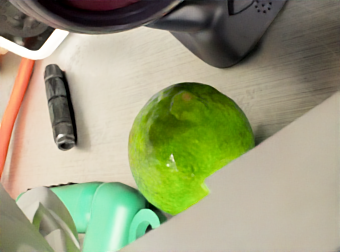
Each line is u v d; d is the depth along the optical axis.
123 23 0.213
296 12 0.240
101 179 0.345
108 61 0.369
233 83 0.266
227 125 0.204
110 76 0.362
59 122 0.383
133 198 0.283
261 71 0.252
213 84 0.277
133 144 0.216
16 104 0.472
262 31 0.252
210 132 0.200
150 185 0.214
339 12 0.219
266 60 0.250
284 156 0.052
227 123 0.204
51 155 0.410
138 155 0.213
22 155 0.456
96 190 0.301
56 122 0.383
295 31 0.239
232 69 0.268
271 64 0.247
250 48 0.257
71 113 0.397
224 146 0.203
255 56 0.257
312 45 0.229
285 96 0.237
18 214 0.084
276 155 0.053
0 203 0.074
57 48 0.442
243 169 0.054
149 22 0.217
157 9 0.215
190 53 0.298
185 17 0.237
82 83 0.393
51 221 0.166
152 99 0.216
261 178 0.051
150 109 0.212
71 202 0.313
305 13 0.235
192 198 0.210
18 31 0.418
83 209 0.303
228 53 0.259
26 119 0.464
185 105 0.200
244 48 0.256
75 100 0.396
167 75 0.311
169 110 0.204
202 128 0.200
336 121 0.051
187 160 0.202
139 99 0.329
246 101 0.256
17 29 0.416
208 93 0.210
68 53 0.422
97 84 0.374
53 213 0.169
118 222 0.280
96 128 0.363
